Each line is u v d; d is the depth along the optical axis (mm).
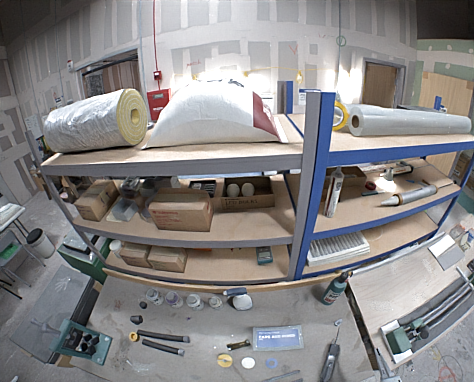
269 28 2066
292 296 747
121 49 1896
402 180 910
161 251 791
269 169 497
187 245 621
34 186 2115
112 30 1727
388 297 625
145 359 341
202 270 825
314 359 421
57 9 1208
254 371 384
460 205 1996
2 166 1273
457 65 1495
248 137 540
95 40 1717
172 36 1963
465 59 1322
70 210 2043
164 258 756
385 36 2154
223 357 422
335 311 637
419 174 948
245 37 2095
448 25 1957
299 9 1968
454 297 431
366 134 582
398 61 2341
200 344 484
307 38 2156
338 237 963
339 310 638
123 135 486
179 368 349
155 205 606
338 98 2511
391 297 619
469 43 1168
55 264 1063
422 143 539
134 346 379
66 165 421
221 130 528
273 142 561
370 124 548
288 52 2230
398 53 2278
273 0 1892
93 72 4186
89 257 674
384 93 2989
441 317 377
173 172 474
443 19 1912
